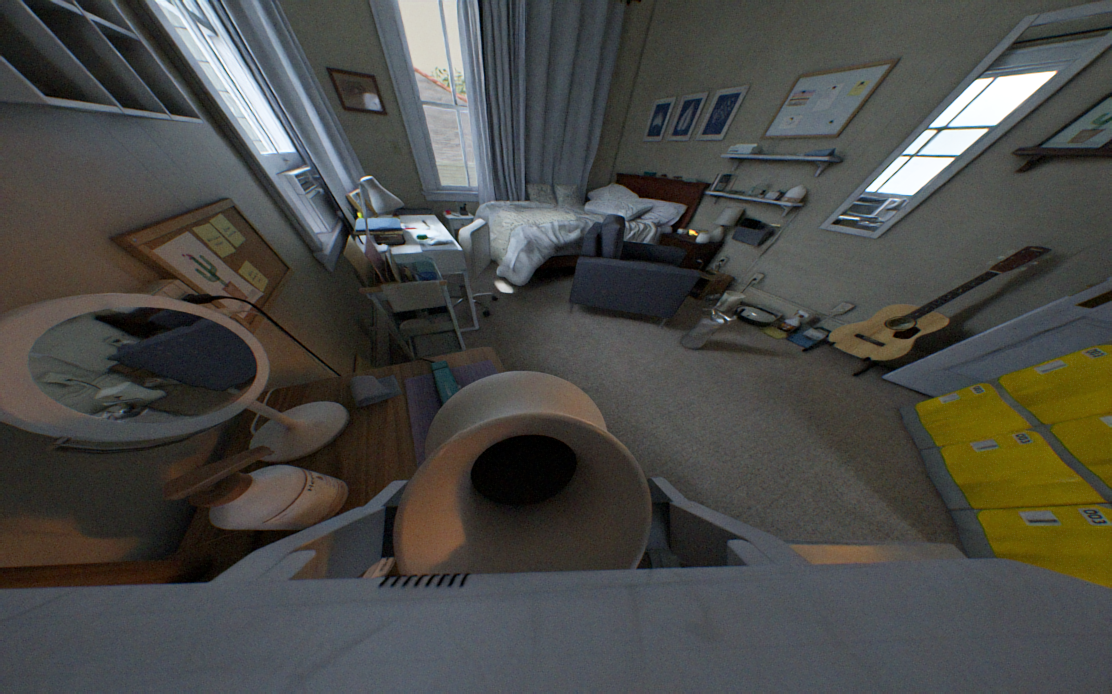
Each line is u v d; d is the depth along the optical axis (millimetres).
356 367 1052
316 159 1310
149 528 299
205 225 535
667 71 2531
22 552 219
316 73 2005
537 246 2283
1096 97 1093
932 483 1155
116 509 279
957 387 1525
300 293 841
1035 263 1253
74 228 332
